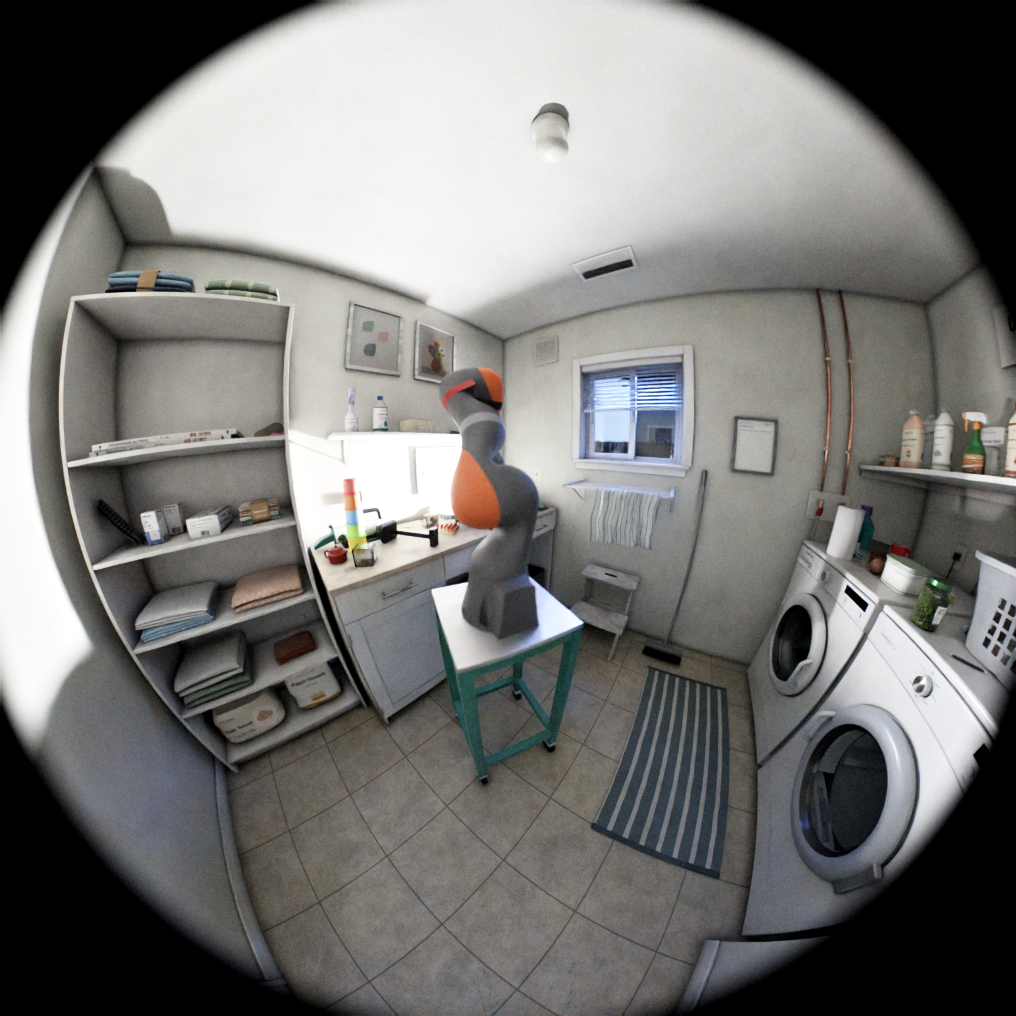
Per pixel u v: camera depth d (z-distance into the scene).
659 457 1.444
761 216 0.300
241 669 0.533
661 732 0.795
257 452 0.760
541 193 0.499
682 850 0.277
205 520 0.472
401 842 0.384
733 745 0.601
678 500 1.285
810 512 0.763
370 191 0.413
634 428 1.472
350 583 0.719
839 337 0.462
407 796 0.566
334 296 0.846
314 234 0.522
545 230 0.692
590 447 1.709
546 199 0.526
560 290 1.146
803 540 0.803
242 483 0.725
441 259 0.868
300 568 0.959
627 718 0.919
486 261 0.909
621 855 0.328
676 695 0.982
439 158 0.339
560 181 0.438
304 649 0.798
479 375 0.692
